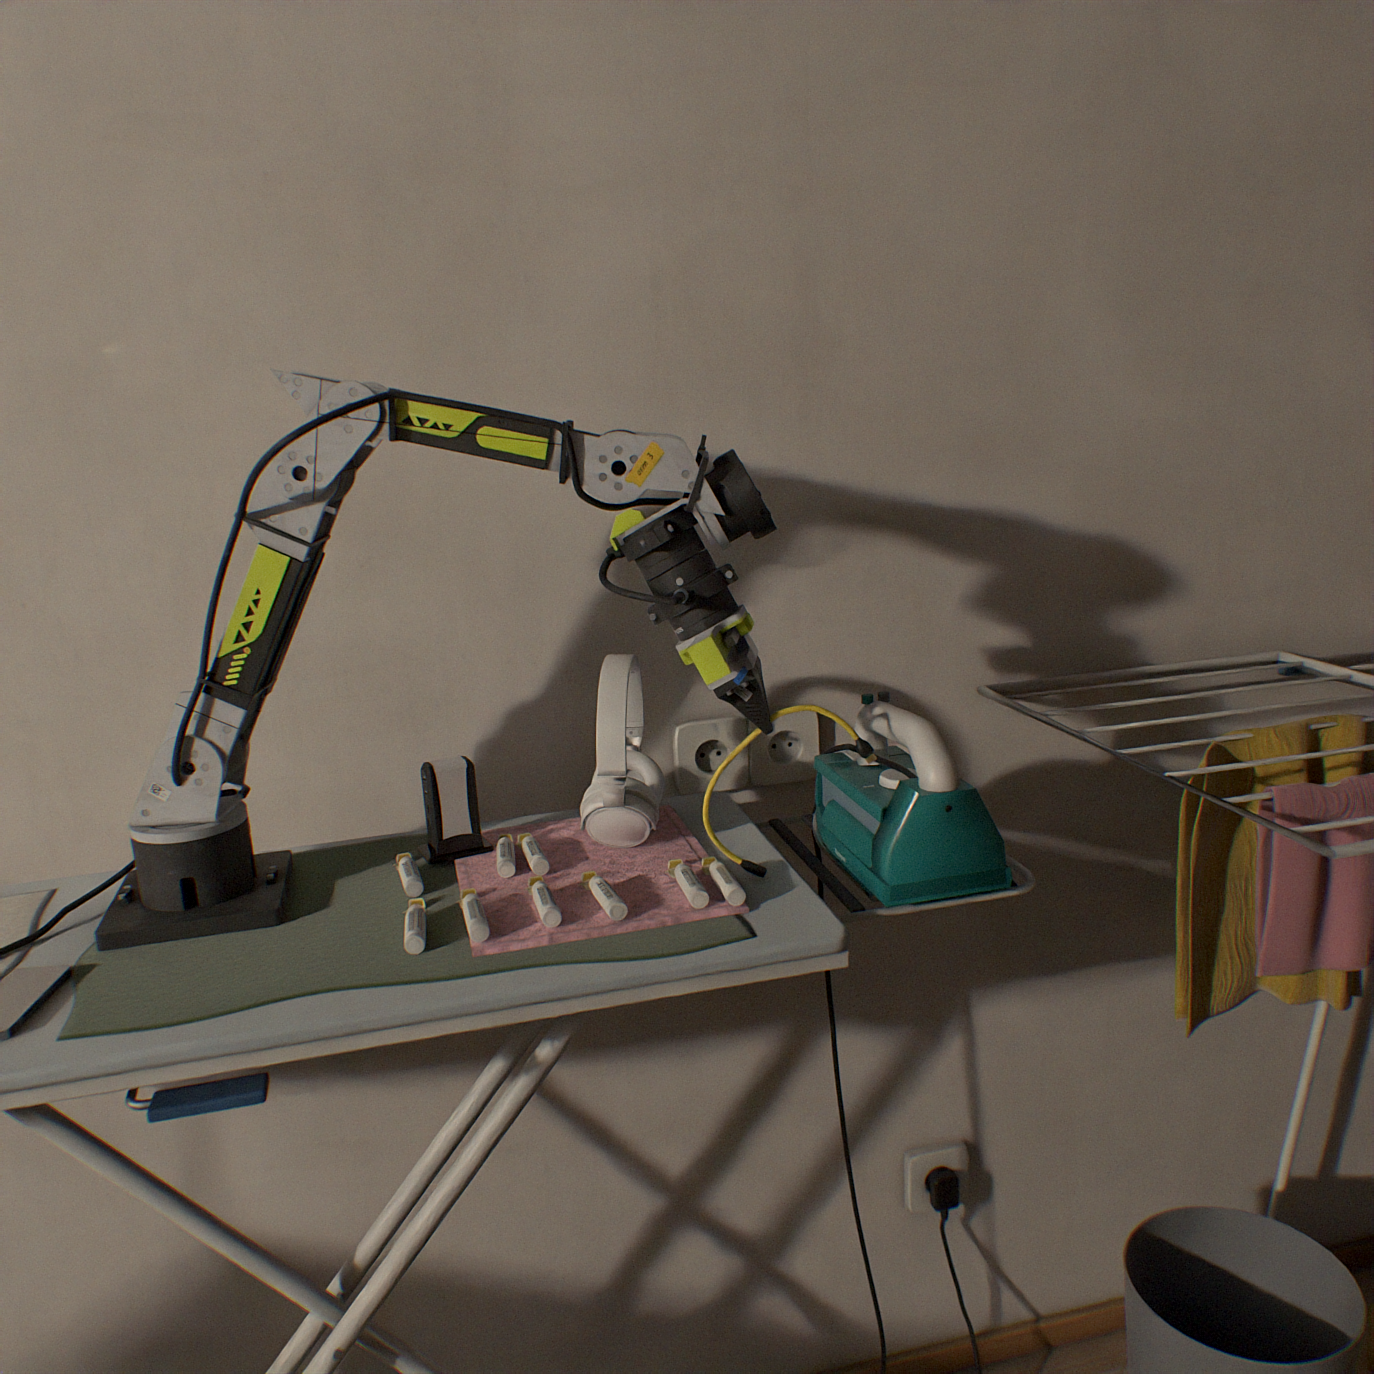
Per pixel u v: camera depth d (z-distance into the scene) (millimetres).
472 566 1235
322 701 1228
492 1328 1437
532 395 1212
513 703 1276
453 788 1102
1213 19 1299
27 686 1157
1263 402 1416
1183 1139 1634
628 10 1155
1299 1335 1431
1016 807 1455
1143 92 1298
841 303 1268
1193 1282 1487
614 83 1167
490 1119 1045
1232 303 1378
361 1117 1337
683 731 1314
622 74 1167
